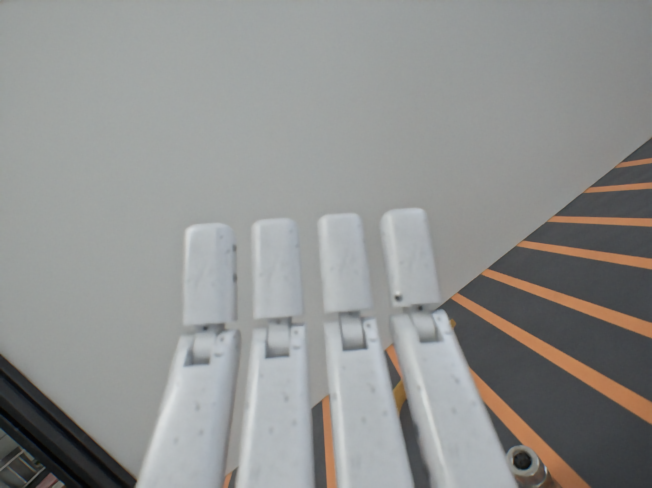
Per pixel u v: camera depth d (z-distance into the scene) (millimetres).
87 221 431
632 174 426
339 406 64
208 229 83
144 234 438
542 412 247
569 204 471
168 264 446
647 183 390
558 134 459
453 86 441
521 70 444
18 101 406
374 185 451
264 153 435
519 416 257
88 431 469
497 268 460
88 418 467
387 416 62
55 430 438
